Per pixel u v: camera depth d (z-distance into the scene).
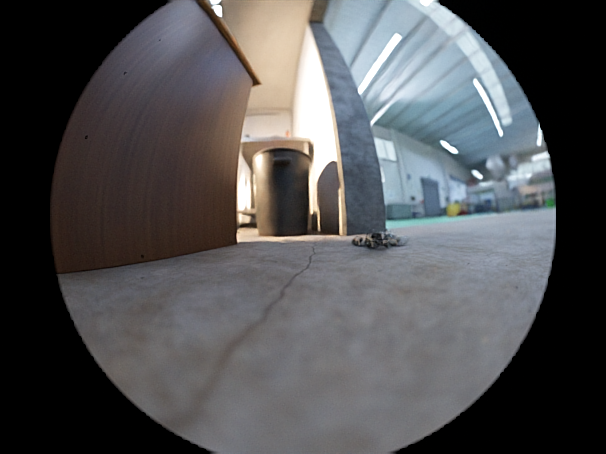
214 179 0.373
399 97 4.557
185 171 0.264
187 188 0.275
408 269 0.150
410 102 4.608
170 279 0.121
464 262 0.110
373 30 1.460
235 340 0.058
